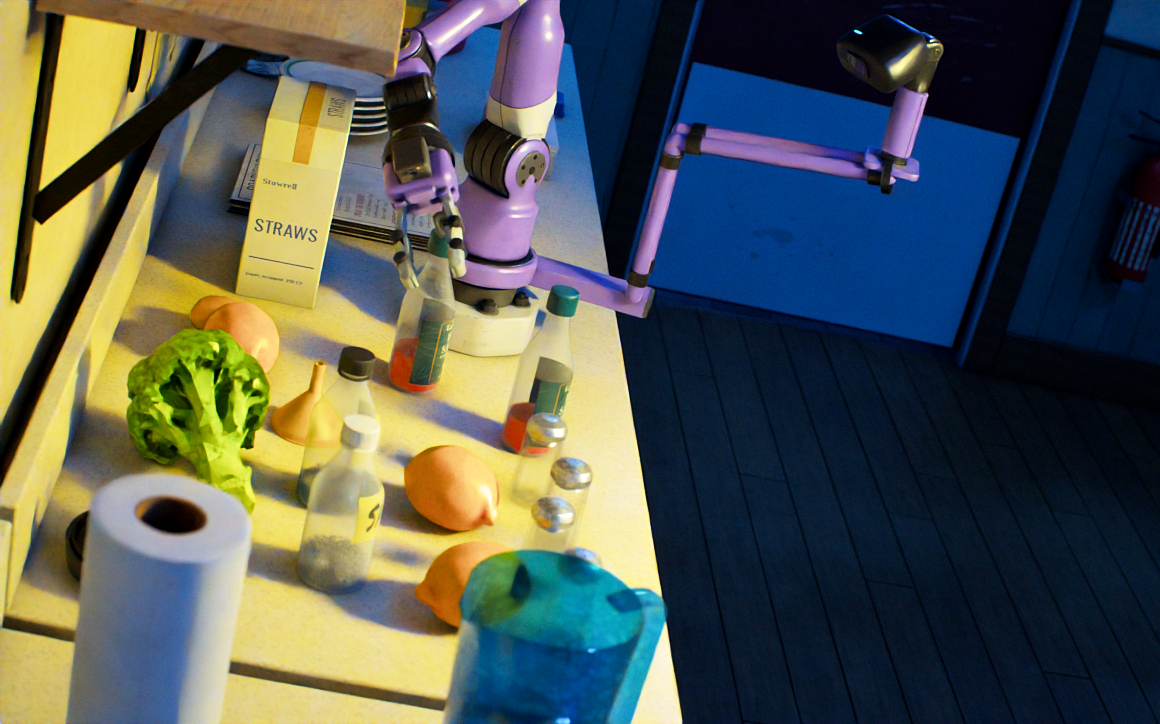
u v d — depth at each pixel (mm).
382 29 1377
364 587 1640
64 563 1559
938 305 4857
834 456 4236
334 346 2052
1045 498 4294
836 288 4825
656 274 4788
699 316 4785
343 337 2077
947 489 4218
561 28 2013
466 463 1737
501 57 2021
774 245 4767
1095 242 4750
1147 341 4878
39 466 1524
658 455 4041
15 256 1476
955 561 3915
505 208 2073
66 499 1649
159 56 2247
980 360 4867
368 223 2335
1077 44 4507
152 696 1135
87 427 1770
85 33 1606
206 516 1148
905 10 4517
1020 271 4763
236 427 1682
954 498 4184
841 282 4818
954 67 4583
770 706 3271
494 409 2006
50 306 1744
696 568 3648
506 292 2123
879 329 4880
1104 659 3677
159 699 1137
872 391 4615
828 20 4521
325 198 2067
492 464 1896
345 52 1332
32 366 1697
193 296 2082
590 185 2709
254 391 1719
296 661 1517
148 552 1096
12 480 1466
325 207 2071
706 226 4738
